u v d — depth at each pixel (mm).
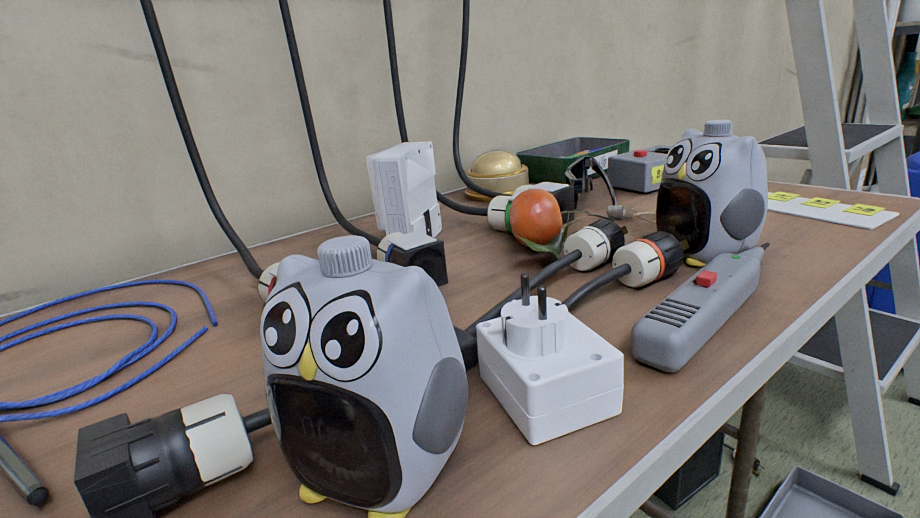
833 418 1345
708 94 1209
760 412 673
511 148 846
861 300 1046
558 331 258
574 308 388
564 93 894
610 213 573
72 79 470
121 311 458
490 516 218
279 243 606
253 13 552
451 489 234
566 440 257
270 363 207
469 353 314
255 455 267
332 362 190
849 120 1921
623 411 274
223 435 237
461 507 224
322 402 195
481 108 784
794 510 1094
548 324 256
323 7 597
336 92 632
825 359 1183
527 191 484
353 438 196
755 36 1285
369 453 197
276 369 205
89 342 406
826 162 1020
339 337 189
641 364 313
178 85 524
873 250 439
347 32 622
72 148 483
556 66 864
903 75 1887
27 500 241
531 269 466
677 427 258
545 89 861
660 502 1147
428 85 714
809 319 347
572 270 456
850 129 1204
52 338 419
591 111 952
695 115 1196
